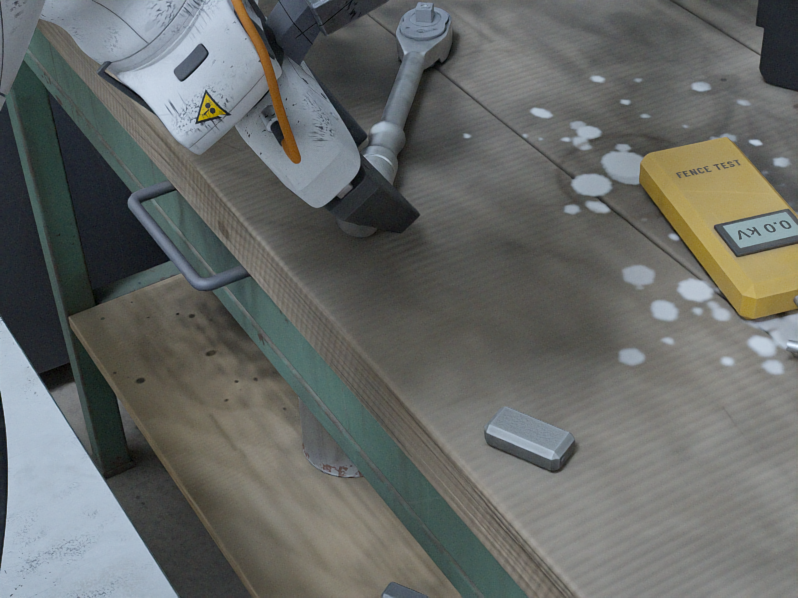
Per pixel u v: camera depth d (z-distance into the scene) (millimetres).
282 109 762
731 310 848
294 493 1548
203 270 1200
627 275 876
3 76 447
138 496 1940
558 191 945
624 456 763
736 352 820
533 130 1002
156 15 757
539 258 893
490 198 943
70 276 1763
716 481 746
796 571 700
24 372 1030
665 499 739
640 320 844
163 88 769
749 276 828
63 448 971
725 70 1050
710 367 811
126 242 2001
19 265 1936
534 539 723
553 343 833
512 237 910
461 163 974
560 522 730
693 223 874
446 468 784
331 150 812
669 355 821
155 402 1665
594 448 768
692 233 874
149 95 773
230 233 968
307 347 1038
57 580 885
